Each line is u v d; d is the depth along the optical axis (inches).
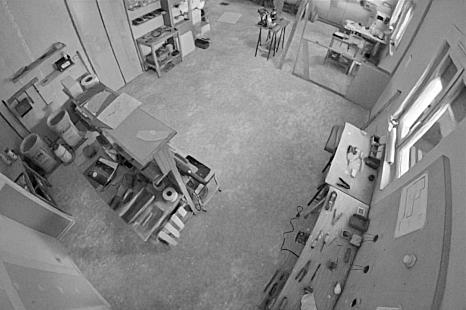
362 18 230.70
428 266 24.93
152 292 71.75
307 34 224.02
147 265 78.98
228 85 155.55
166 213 66.35
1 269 28.15
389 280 33.35
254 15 250.59
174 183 70.75
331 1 231.82
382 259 41.15
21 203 54.44
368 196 73.47
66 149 111.78
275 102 146.54
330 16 255.49
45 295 37.26
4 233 41.18
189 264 81.38
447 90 49.94
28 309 26.19
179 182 64.03
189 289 74.49
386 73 121.25
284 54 160.69
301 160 117.96
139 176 71.62
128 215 64.30
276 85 158.58
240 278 78.93
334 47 209.66
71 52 100.36
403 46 113.34
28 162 90.94
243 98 147.35
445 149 39.52
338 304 45.61
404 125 84.53
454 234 24.58
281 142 125.23
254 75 165.01
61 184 97.66
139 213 64.01
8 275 29.15
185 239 88.31
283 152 120.86
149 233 61.51
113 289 69.57
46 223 68.63
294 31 140.72
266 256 85.38
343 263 54.88
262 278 79.16
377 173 81.22
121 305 65.71
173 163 55.12
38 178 83.75
